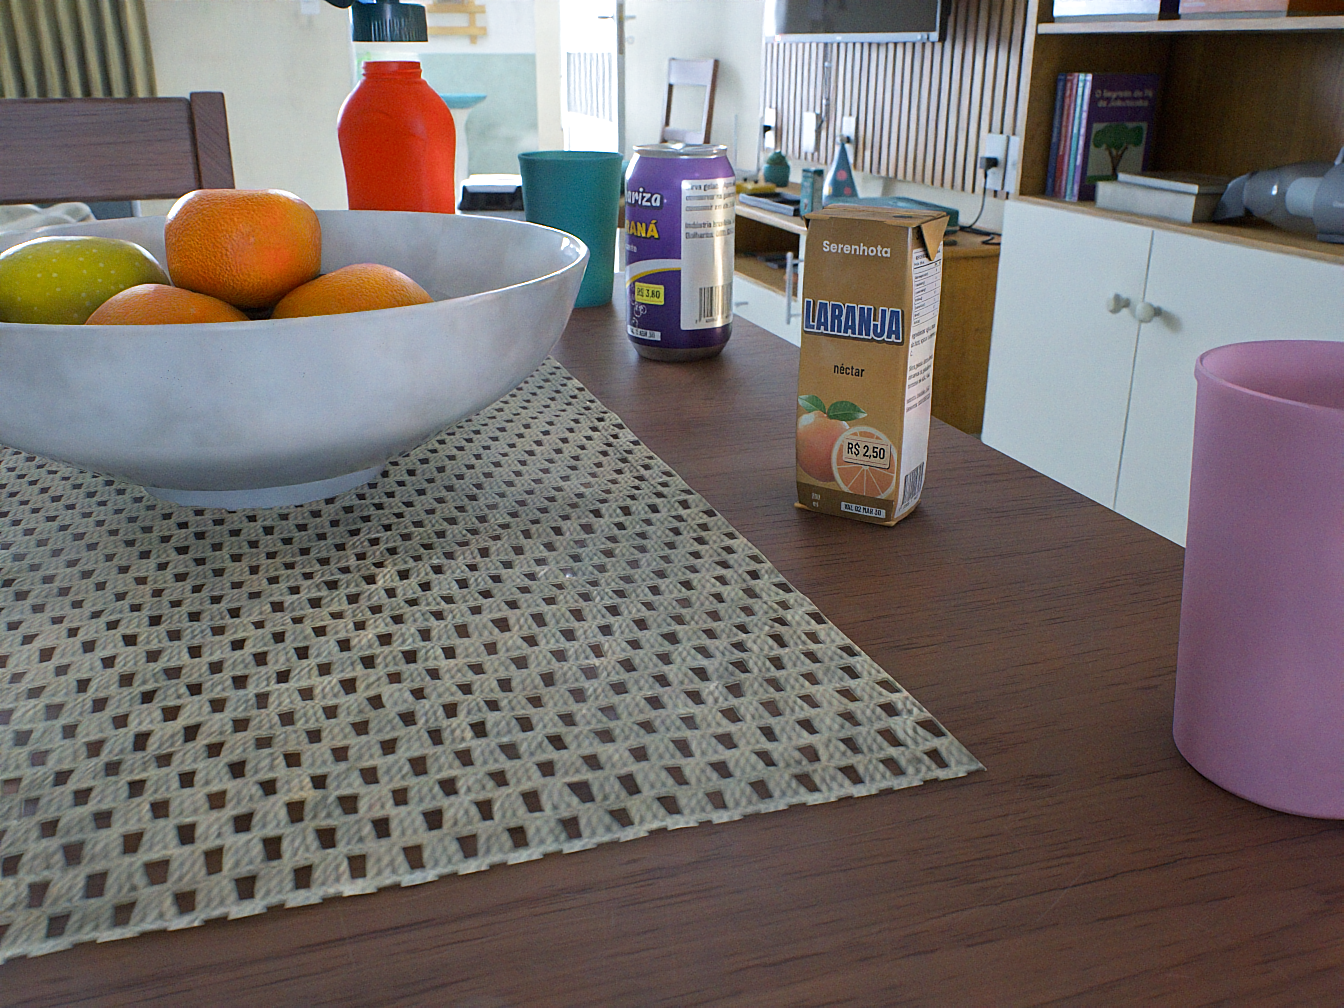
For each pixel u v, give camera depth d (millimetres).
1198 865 284
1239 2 1725
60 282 495
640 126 5194
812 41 3256
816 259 465
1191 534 309
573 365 728
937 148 2964
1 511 495
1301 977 250
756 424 616
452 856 283
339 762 320
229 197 483
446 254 627
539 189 858
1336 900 273
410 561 442
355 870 282
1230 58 2085
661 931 262
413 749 326
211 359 386
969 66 2799
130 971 251
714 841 292
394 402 427
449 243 626
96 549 460
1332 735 290
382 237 639
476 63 7307
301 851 284
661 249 708
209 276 482
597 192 859
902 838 294
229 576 434
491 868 282
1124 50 2190
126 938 260
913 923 265
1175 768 323
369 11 725
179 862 281
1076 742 335
